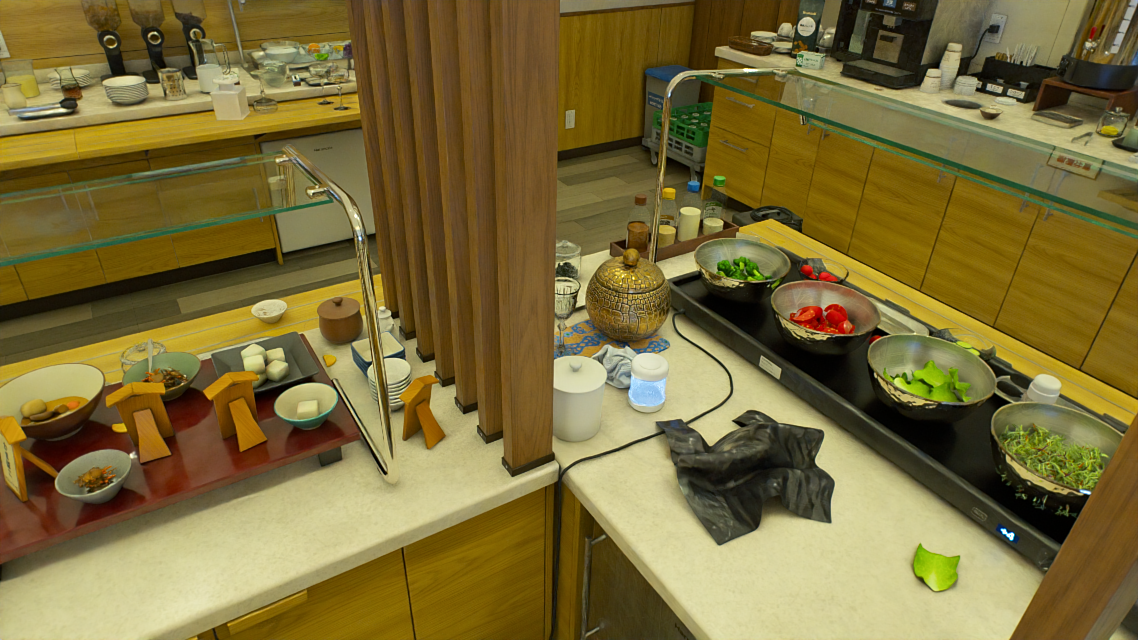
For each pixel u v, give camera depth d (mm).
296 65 3502
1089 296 2772
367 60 1465
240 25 3651
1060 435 1311
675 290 1809
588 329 1753
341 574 1230
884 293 2040
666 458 1384
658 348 1690
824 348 1524
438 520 1257
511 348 1187
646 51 5011
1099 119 2996
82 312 3277
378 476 1329
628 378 1561
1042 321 2947
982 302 3142
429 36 1193
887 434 1365
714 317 1706
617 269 1637
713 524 1233
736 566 1175
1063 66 2947
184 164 3238
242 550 1182
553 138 1041
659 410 1505
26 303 3219
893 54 3430
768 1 4501
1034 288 2939
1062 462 1234
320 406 1354
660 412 1500
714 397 1546
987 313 3136
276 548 1187
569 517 1463
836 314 1616
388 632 1365
